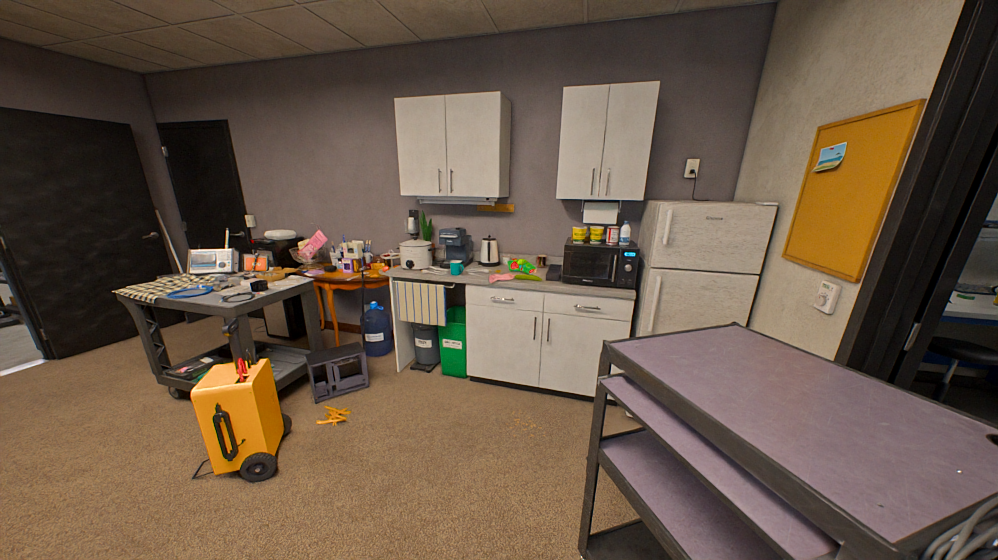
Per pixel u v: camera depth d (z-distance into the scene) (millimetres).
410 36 2426
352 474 1795
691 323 1937
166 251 3519
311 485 1726
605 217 2342
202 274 2481
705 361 927
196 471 1788
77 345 2993
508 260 2715
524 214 2666
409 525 1529
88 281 3012
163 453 1918
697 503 924
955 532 457
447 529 1513
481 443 2024
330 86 2808
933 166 976
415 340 2830
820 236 1365
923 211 1010
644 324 2014
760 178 1915
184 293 2106
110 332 3186
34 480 1734
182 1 2001
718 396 770
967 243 1009
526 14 2096
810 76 1549
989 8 861
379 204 3001
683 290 1898
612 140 2065
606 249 2063
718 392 785
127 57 2904
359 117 2816
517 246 2758
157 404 2343
